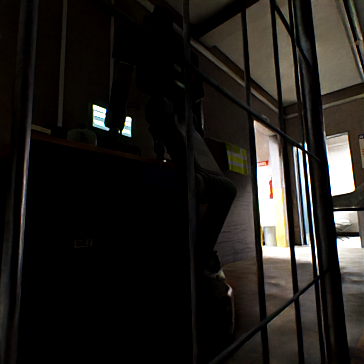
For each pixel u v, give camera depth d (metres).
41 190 1.577
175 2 2.754
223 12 2.893
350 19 2.961
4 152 1.251
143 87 1.110
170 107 1.065
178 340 0.811
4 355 0.057
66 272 1.241
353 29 3.123
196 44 3.024
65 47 1.803
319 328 0.264
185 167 0.954
